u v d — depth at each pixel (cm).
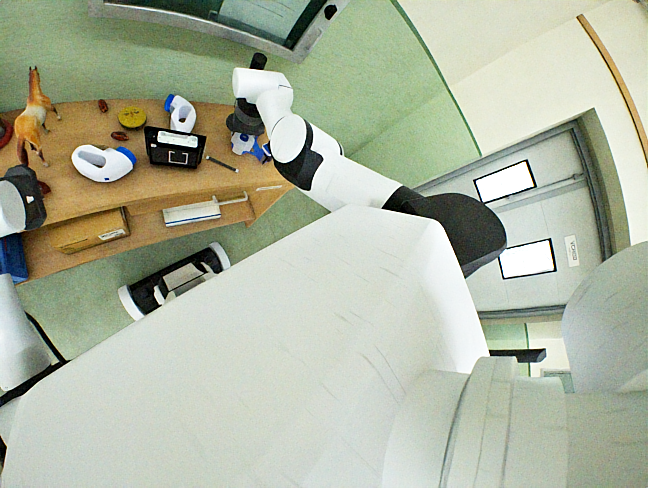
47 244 49.5
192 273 52.1
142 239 78.6
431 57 69.5
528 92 71.3
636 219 47.4
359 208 12.0
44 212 20.9
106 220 59.3
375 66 69.2
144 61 33.5
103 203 34.2
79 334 61.8
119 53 27.7
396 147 137.8
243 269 6.8
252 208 122.5
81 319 64.3
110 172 32.9
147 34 27.8
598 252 80.9
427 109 113.7
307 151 26.2
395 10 43.7
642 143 36.5
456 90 97.4
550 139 88.4
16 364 8.2
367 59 64.1
